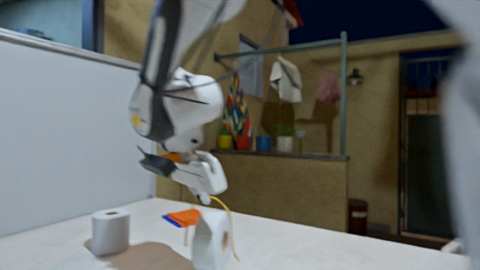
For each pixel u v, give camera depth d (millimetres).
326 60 3592
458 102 207
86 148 1113
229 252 731
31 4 3388
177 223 1016
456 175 212
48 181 995
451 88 222
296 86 2751
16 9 3569
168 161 562
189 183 664
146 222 1036
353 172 3419
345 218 1903
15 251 781
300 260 753
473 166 199
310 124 3681
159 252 788
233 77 2657
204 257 638
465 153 206
